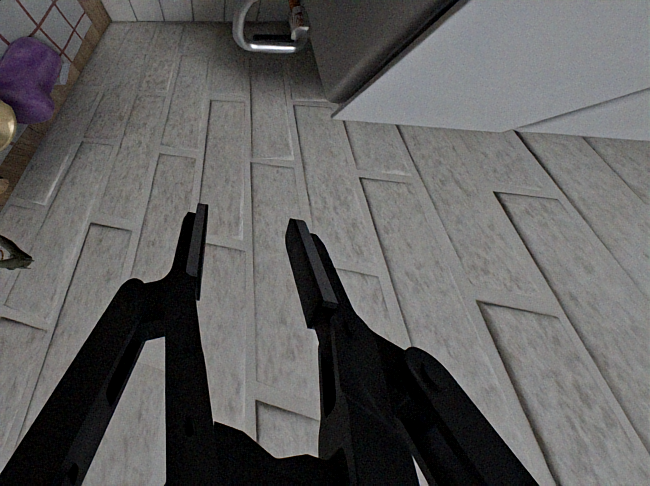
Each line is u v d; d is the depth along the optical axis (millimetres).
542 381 172
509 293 203
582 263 207
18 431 190
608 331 182
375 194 260
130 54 461
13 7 289
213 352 202
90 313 227
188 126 344
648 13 101
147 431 181
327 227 247
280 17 447
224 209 269
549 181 249
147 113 368
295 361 194
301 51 407
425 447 58
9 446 186
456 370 180
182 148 325
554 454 154
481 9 111
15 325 229
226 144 318
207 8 455
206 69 411
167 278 85
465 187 254
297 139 313
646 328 181
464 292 207
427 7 135
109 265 249
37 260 260
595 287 197
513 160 265
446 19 119
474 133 288
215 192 282
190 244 95
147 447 176
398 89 176
